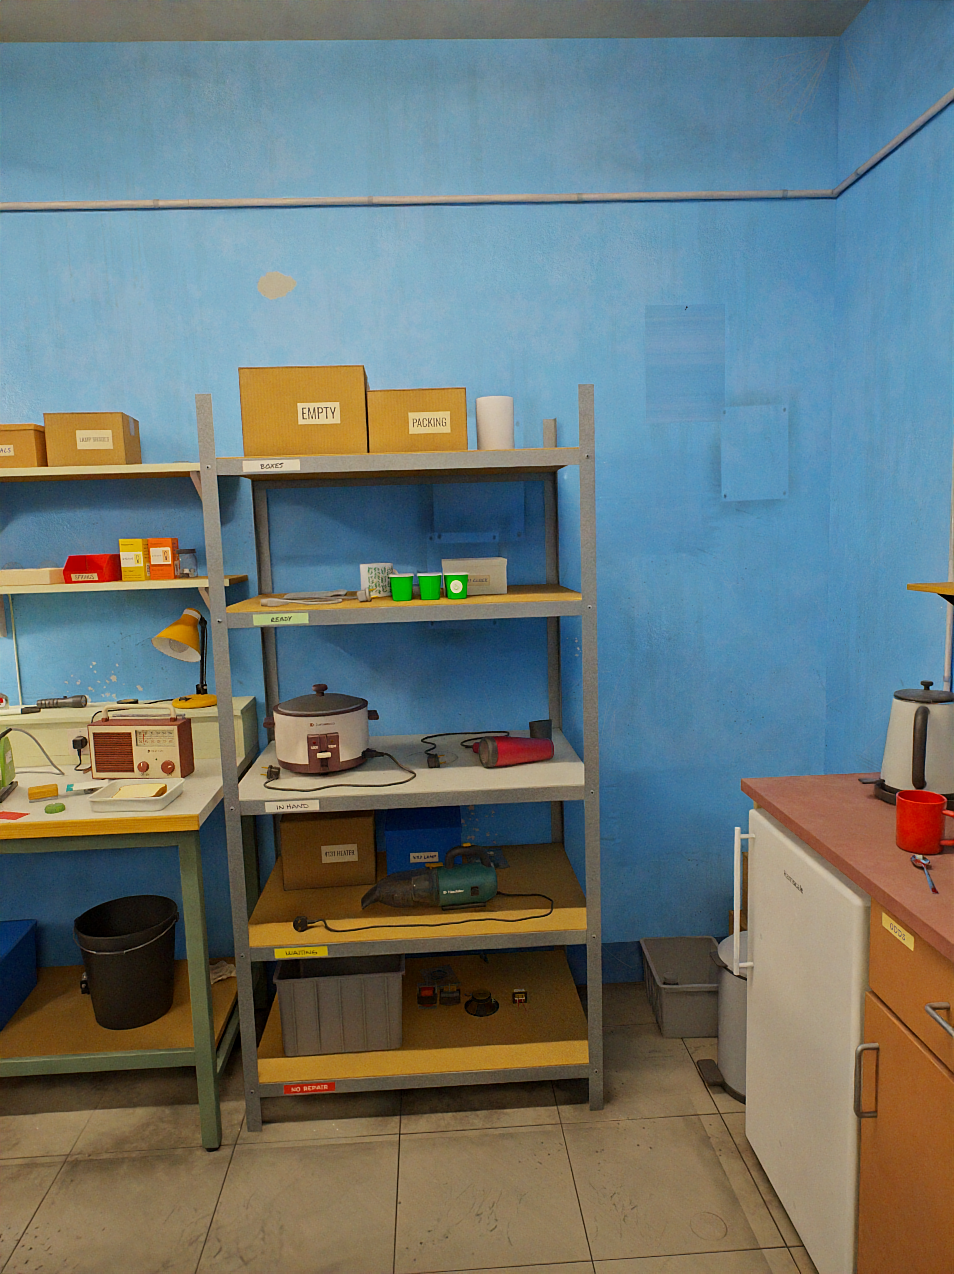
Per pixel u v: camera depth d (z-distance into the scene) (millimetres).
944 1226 1207
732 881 2738
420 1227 1815
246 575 2522
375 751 2236
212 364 2460
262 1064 2183
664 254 2481
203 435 1905
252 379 2023
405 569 2561
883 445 2283
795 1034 1684
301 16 2254
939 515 2046
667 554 2593
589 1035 2133
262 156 2395
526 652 2611
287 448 2048
